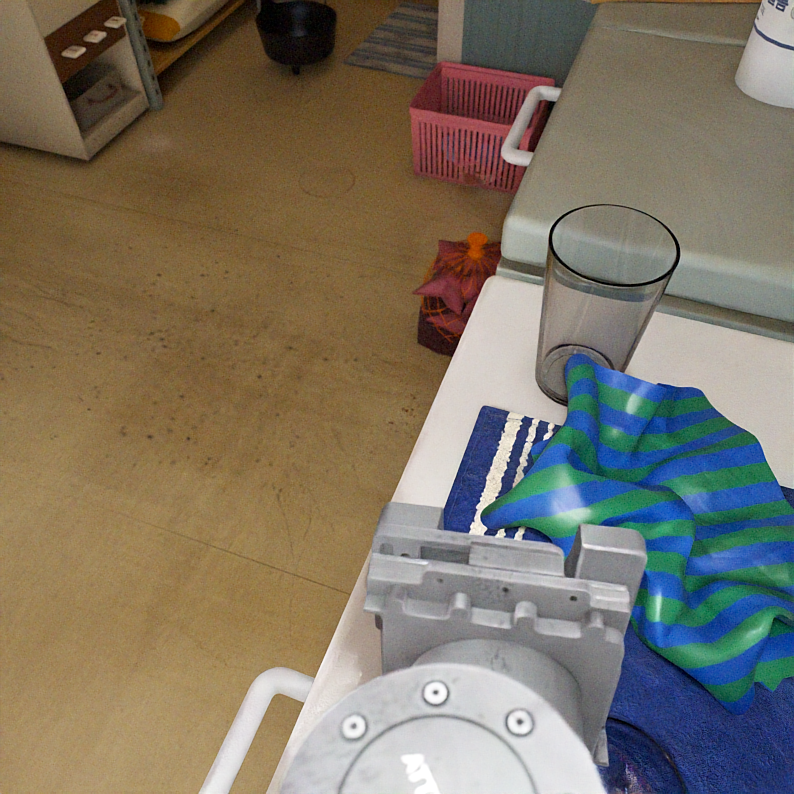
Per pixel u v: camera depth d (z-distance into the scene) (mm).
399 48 2770
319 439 1587
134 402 1662
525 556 218
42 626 1322
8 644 1301
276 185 2209
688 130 762
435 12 2973
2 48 2048
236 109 2504
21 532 1448
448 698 134
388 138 2373
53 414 1642
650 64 857
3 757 1181
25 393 1683
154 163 2294
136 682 1255
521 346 603
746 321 665
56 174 2261
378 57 2725
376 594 223
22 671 1270
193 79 2646
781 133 756
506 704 132
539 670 212
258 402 1657
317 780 125
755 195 687
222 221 2096
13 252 2017
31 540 1436
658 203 681
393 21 2924
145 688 1249
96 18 2142
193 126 2435
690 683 422
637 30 927
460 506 501
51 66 2036
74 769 1168
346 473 1529
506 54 2154
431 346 1744
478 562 216
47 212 2134
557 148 743
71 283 1930
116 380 1706
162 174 2254
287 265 1967
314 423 1616
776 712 411
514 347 602
